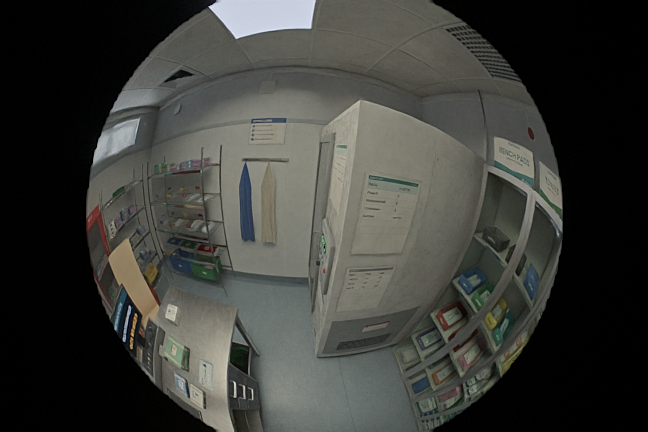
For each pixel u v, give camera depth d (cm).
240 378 49.4
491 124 56.1
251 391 51.3
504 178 40.2
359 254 72.1
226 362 44.5
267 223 186.2
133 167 79.8
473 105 69.6
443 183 64.0
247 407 26.3
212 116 134.6
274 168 171.6
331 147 92.4
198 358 36.1
